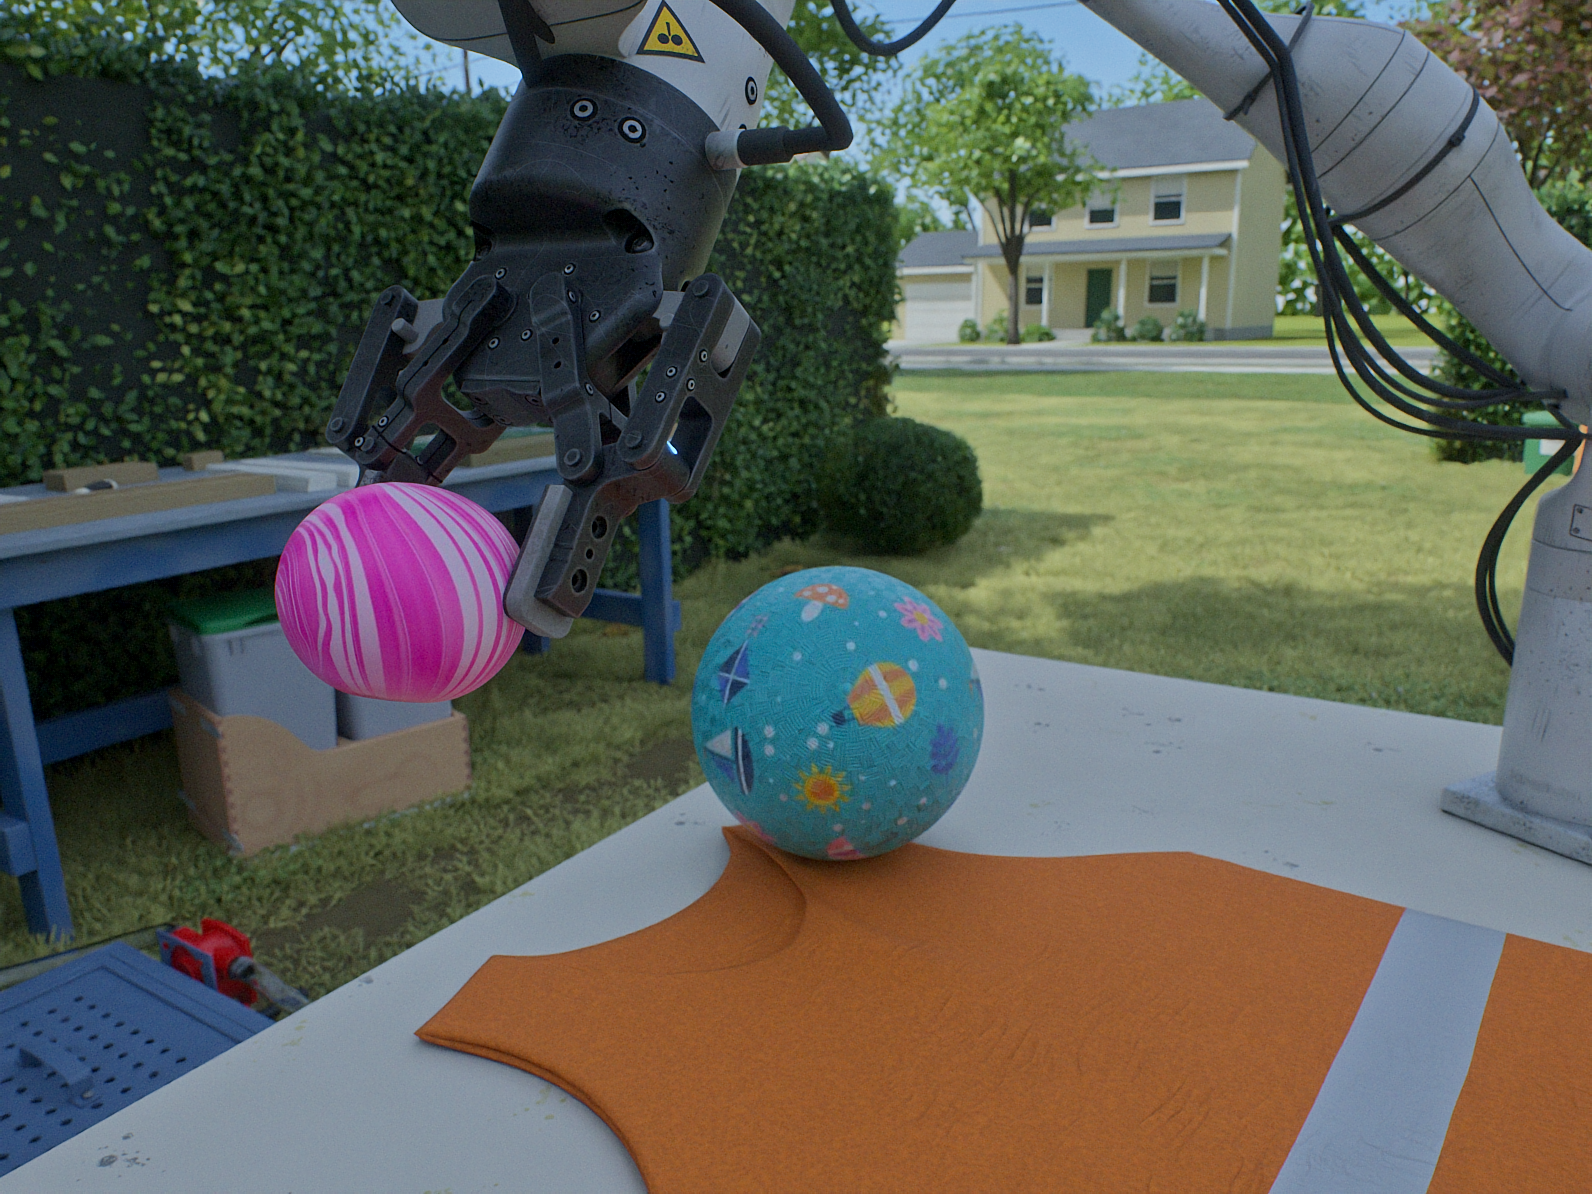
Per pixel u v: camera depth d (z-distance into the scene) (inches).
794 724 24.57
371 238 127.97
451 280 140.03
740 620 26.44
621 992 22.66
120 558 79.96
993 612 161.25
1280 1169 17.60
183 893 85.71
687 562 186.64
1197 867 27.35
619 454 12.04
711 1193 17.40
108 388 108.00
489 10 13.22
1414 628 151.31
